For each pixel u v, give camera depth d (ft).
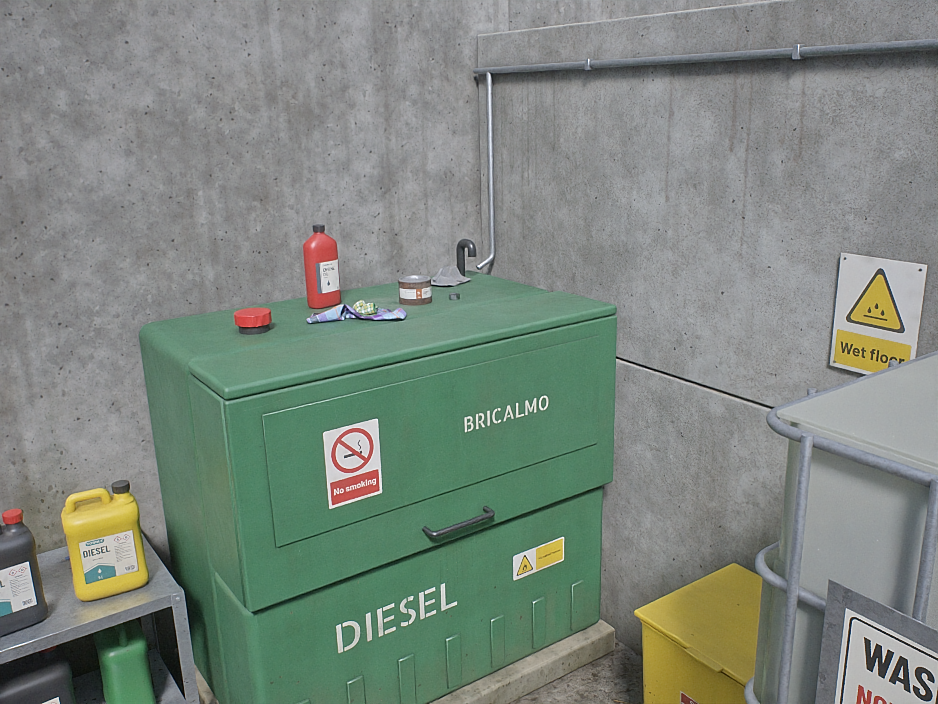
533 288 9.151
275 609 7.063
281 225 8.975
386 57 9.218
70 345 8.063
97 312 8.133
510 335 7.693
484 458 7.819
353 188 9.346
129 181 8.031
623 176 8.288
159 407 8.020
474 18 9.719
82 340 8.114
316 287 8.450
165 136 8.122
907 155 6.009
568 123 8.784
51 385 8.048
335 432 6.863
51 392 8.062
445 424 7.476
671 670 7.027
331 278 8.526
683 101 7.527
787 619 4.155
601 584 9.757
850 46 6.114
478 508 7.942
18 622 7.007
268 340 7.482
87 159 7.786
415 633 7.981
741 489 7.807
